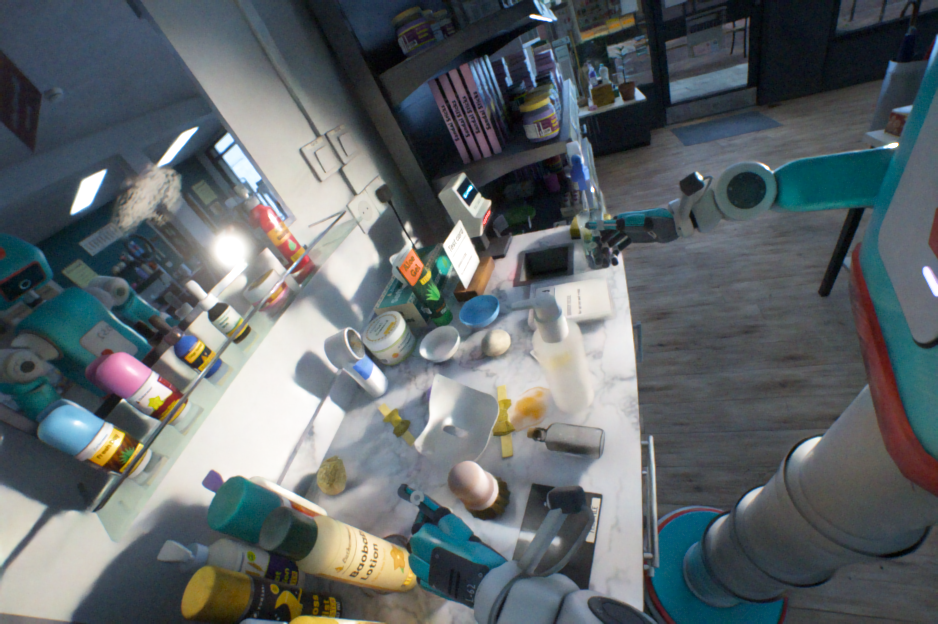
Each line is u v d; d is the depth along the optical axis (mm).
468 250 746
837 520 210
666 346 1408
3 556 212
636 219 331
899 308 118
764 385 1081
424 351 650
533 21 1196
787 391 1024
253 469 463
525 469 417
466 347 637
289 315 567
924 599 535
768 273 1406
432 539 195
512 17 539
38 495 243
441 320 699
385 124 751
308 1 568
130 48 325
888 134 740
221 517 265
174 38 387
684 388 1233
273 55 533
